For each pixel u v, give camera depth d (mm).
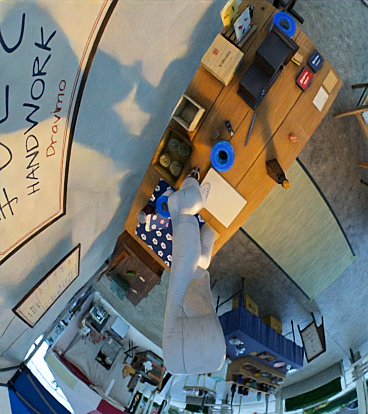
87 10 144
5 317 284
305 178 1218
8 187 185
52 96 203
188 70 803
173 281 281
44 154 258
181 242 332
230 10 396
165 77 669
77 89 252
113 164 781
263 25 444
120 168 871
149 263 1127
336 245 1264
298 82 478
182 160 794
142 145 956
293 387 2613
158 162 827
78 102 274
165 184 878
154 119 842
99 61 314
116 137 650
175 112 637
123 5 239
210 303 309
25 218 269
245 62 543
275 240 1525
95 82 346
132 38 354
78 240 803
